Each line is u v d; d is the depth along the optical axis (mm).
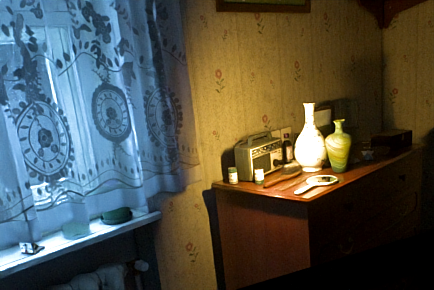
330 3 2356
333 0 2372
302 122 2323
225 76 1887
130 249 1817
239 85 1954
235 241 1833
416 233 2263
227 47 1872
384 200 1959
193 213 1863
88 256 1685
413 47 2693
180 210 1810
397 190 2041
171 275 1823
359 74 2666
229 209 1804
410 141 2162
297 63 2225
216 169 1924
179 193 1794
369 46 2705
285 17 2112
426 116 2755
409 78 2759
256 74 2022
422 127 2789
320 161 1811
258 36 1998
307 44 2262
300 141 1809
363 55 2669
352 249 1809
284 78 2168
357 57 2623
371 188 1855
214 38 1814
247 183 1760
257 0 1952
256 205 1696
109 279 1614
